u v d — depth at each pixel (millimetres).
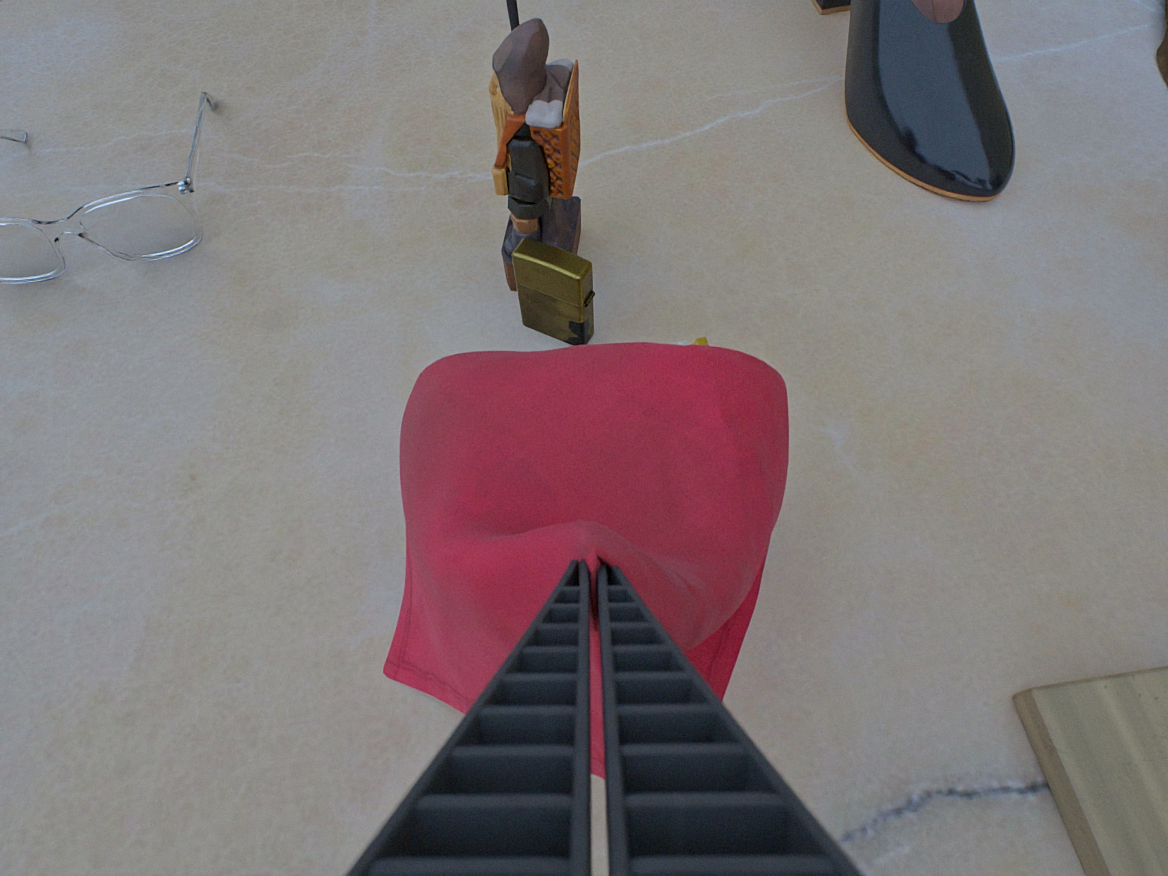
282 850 274
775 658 299
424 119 472
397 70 498
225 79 502
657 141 452
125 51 523
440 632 263
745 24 505
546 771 89
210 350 389
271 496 346
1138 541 316
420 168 450
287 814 279
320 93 490
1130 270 387
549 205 356
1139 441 339
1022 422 346
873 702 289
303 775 286
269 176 453
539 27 290
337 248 421
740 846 79
